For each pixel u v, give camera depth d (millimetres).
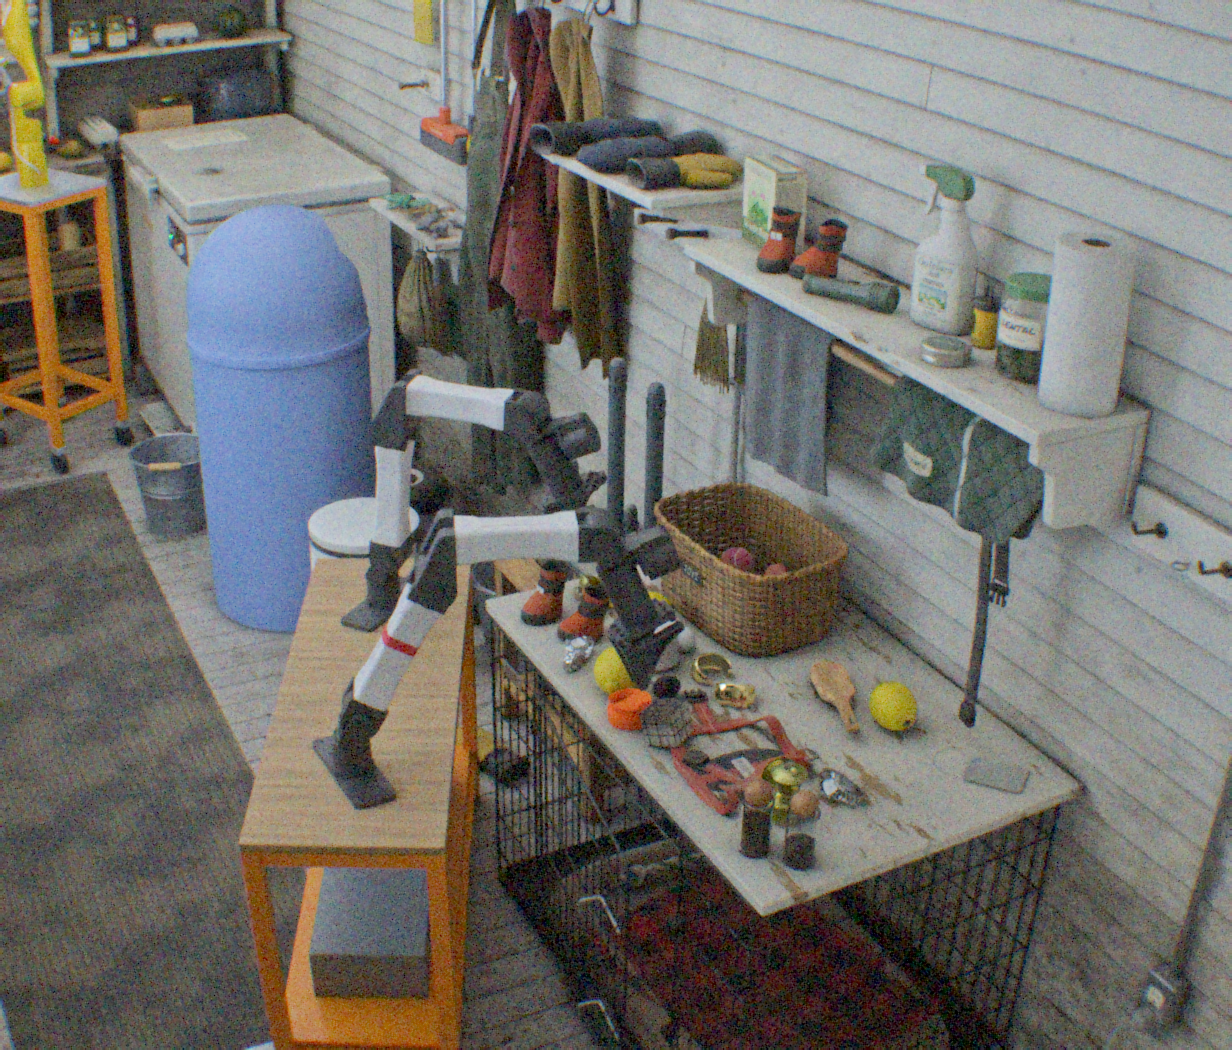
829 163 2665
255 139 4974
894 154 2503
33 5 5009
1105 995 2391
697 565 2707
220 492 3843
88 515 4534
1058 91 2121
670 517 2873
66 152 5024
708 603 2715
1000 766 2387
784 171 2623
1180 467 2055
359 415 3863
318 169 4582
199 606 4073
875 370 2468
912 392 2378
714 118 2973
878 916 2983
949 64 2322
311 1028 2490
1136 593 2182
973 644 2353
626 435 3589
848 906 2988
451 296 4210
